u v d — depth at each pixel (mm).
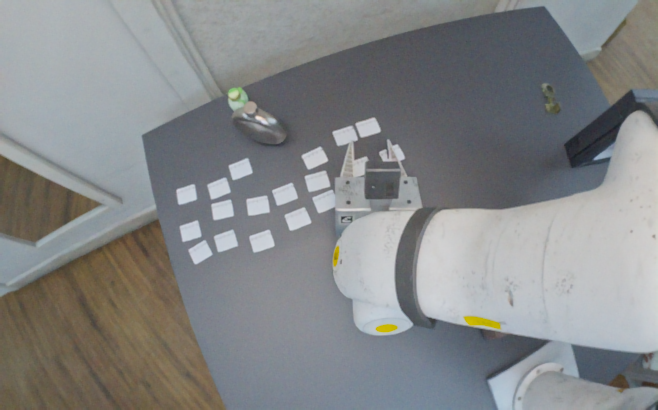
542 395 443
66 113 616
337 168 617
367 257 282
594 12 1036
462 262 228
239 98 581
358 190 501
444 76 655
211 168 623
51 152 694
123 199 1115
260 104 648
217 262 587
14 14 324
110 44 529
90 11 434
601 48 1552
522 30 685
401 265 251
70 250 1242
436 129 630
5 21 320
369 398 533
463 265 227
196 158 628
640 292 101
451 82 652
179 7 594
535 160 615
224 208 605
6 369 1203
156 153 633
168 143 636
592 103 643
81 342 1260
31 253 1096
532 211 191
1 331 1254
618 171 141
